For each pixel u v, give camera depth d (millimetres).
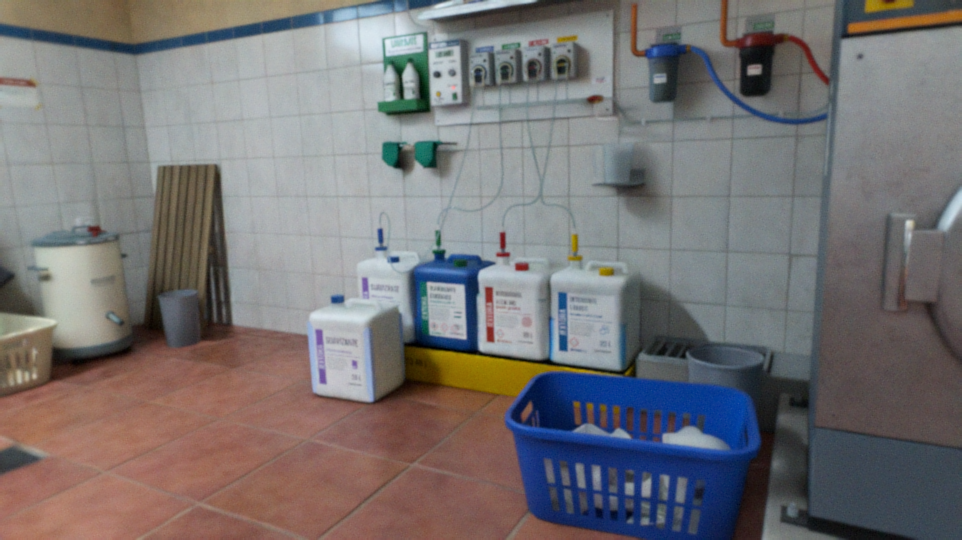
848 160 1088
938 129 1023
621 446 1403
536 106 2492
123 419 2291
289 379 2652
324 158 3065
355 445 2014
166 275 3520
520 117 2532
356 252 3073
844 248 1114
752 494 1655
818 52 2025
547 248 2589
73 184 3322
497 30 2514
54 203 3246
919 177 1046
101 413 2355
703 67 2192
